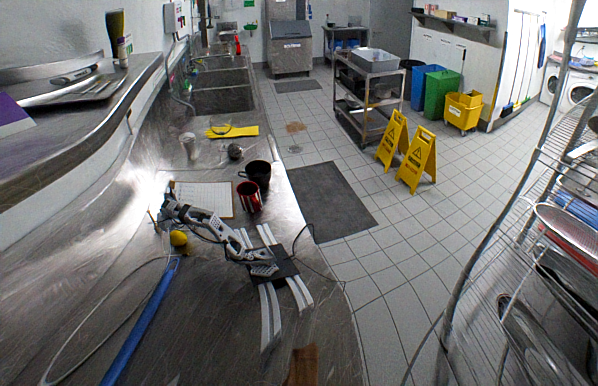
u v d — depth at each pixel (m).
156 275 0.476
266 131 1.376
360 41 6.101
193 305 0.429
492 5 2.697
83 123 0.254
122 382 0.389
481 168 2.214
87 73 0.439
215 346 0.388
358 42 5.574
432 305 0.938
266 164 1.005
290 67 4.695
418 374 0.807
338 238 1.550
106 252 0.489
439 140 2.832
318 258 0.616
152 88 1.221
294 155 2.572
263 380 0.362
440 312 0.920
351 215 1.777
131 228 0.550
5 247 0.407
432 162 2.060
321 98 4.000
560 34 3.364
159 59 0.665
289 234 0.717
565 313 0.574
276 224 0.757
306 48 4.720
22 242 0.407
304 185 2.116
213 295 0.440
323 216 1.762
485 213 1.548
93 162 0.504
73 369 0.411
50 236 0.405
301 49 4.687
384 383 0.788
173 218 0.456
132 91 0.417
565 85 2.947
